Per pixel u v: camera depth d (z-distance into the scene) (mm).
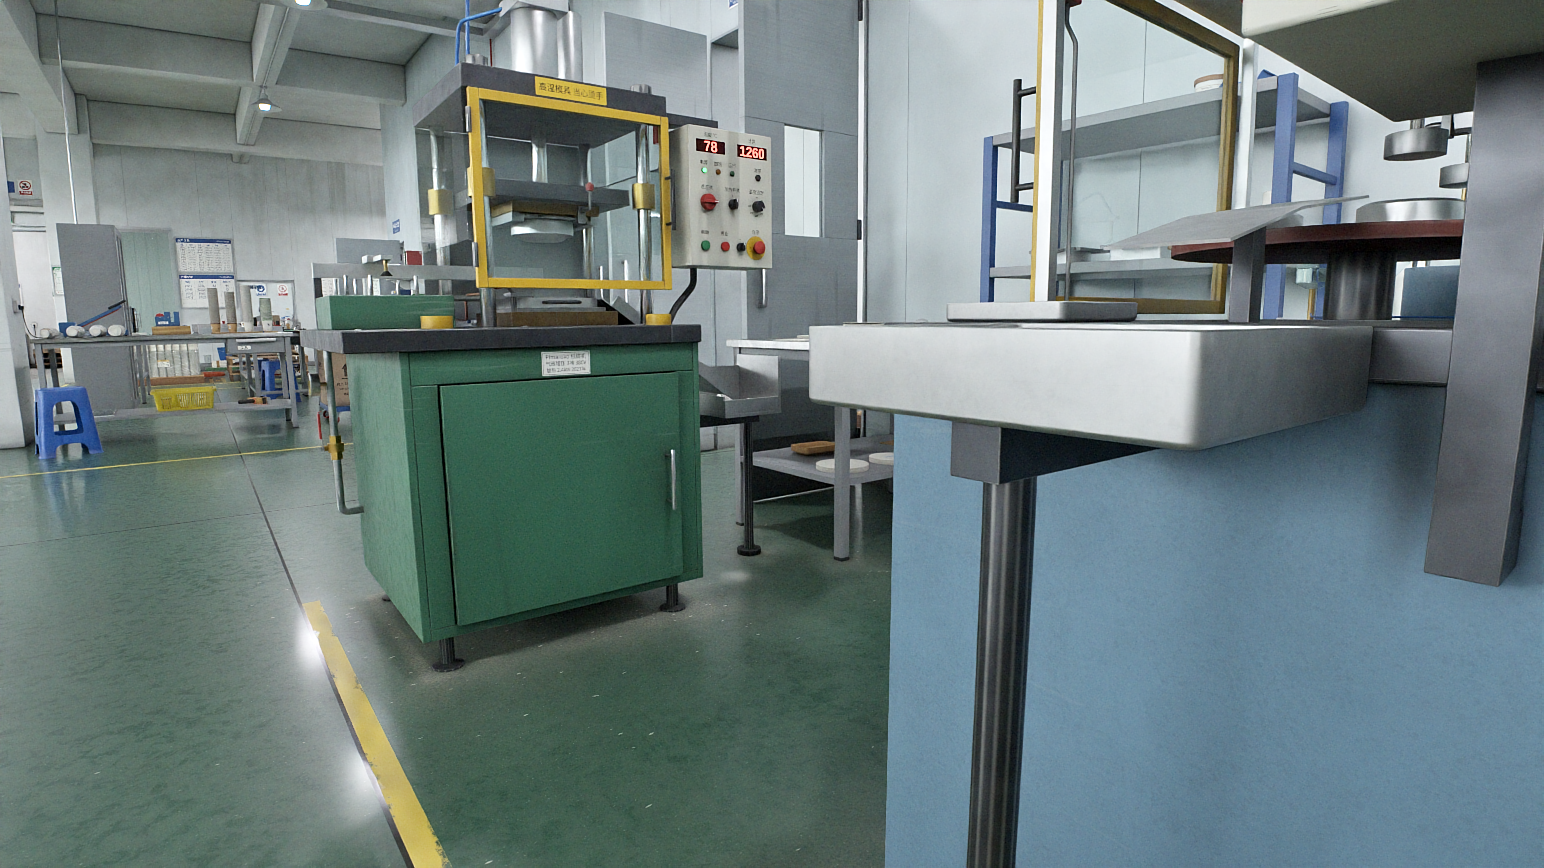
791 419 3747
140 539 3087
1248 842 652
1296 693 612
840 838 1289
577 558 2040
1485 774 515
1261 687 633
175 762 1498
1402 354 519
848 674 1895
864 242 3907
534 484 1945
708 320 4990
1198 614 671
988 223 2755
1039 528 794
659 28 4541
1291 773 620
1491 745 512
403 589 1967
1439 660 533
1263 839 641
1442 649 531
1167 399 380
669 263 2243
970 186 3373
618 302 2330
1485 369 455
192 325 13008
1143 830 730
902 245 3723
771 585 2535
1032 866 840
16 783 1408
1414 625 544
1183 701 688
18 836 1257
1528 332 436
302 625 2206
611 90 2099
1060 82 992
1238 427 397
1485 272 450
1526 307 436
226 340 6030
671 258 2343
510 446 1896
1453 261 2082
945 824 940
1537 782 492
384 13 7190
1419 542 537
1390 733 561
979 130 3304
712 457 4877
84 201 11617
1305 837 614
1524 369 440
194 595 2445
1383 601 558
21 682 1822
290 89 10090
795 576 2622
